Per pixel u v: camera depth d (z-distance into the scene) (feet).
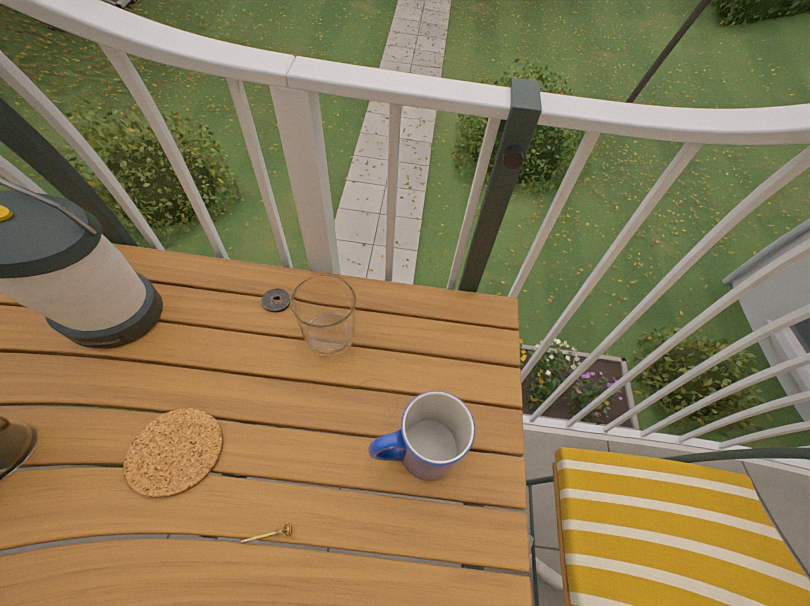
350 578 1.449
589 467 2.521
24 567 1.449
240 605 1.393
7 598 1.420
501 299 2.166
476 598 1.451
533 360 2.961
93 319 1.682
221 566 1.441
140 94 1.566
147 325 1.856
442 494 1.622
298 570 1.449
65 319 1.655
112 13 1.423
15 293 1.521
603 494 2.442
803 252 1.899
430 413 1.682
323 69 1.425
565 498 2.434
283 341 1.921
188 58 1.388
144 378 1.770
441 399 1.554
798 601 2.315
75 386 1.733
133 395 1.728
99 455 1.601
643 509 2.419
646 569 2.263
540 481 3.560
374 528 1.538
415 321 2.044
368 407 1.784
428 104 1.420
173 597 1.399
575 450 2.571
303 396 1.786
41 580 1.432
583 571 2.222
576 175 1.650
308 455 1.657
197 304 1.987
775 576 2.348
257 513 1.531
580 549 2.275
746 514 2.478
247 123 1.604
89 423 1.660
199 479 1.559
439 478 1.614
